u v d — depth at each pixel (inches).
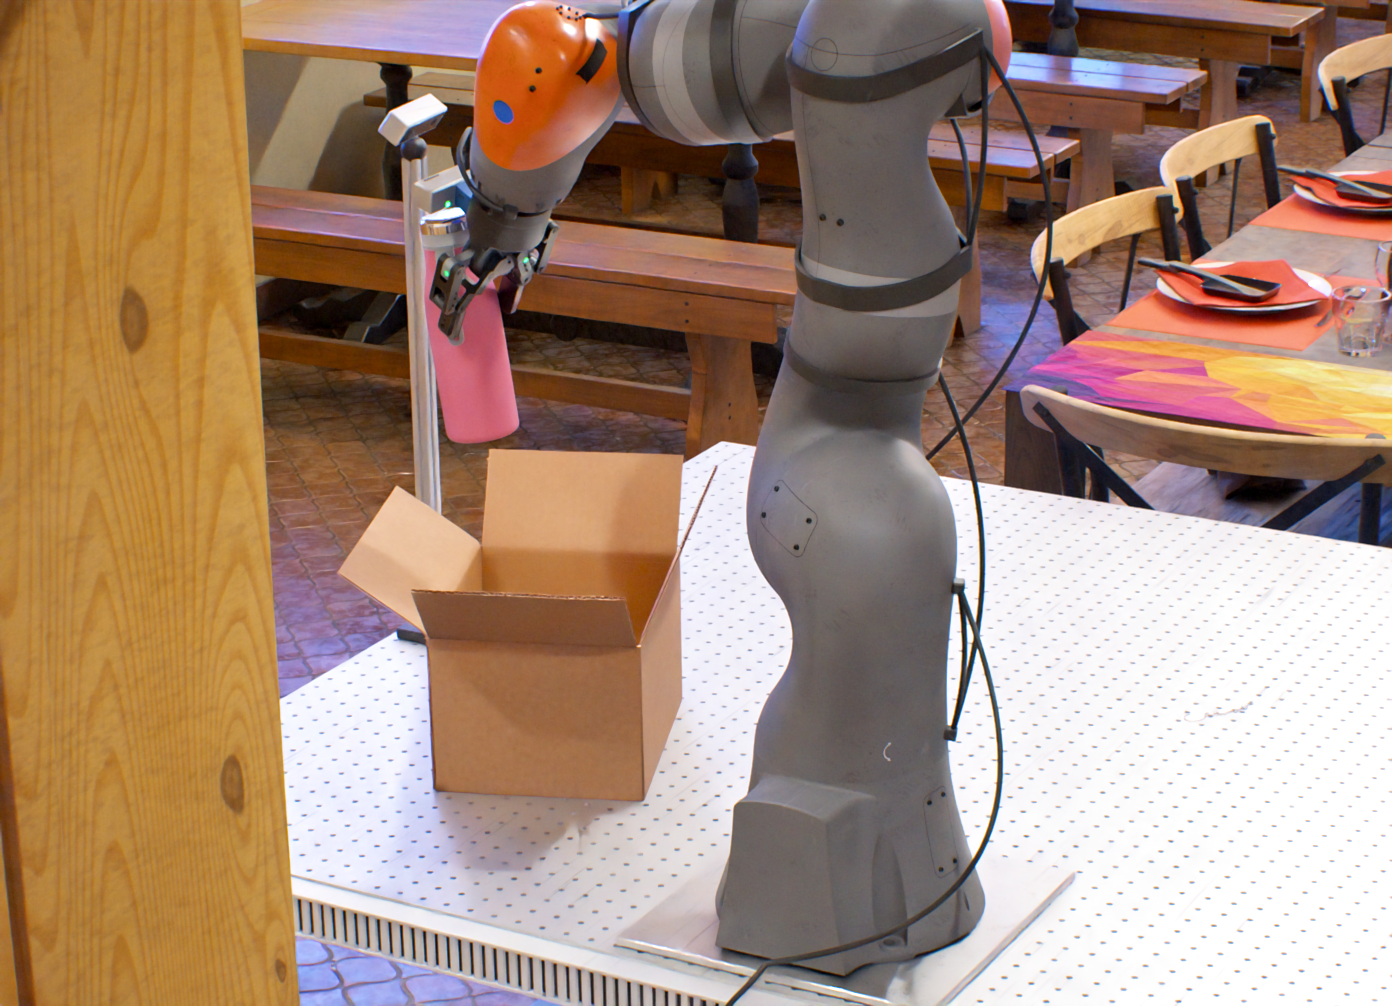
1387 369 183.30
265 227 267.04
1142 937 118.09
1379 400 177.98
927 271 110.61
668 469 138.12
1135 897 120.99
